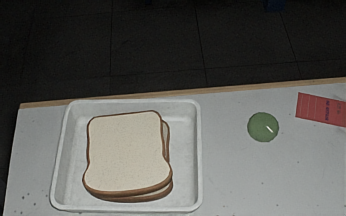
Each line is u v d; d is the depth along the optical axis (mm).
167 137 536
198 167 489
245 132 555
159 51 1802
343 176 510
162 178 488
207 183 514
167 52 1797
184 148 541
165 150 518
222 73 1716
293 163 524
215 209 494
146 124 533
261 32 1846
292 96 586
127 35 1867
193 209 459
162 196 495
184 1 1988
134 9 1969
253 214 487
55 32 1902
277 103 580
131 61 1775
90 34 1882
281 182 510
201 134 556
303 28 1854
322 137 545
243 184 511
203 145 546
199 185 476
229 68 1730
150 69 1745
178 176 518
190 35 1851
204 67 1741
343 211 482
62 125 531
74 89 1700
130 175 492
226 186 511
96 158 507
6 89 1716
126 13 1953
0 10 2021
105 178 491
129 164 501
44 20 1955
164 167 496
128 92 1678
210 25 1883
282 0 1867
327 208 486
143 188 482
